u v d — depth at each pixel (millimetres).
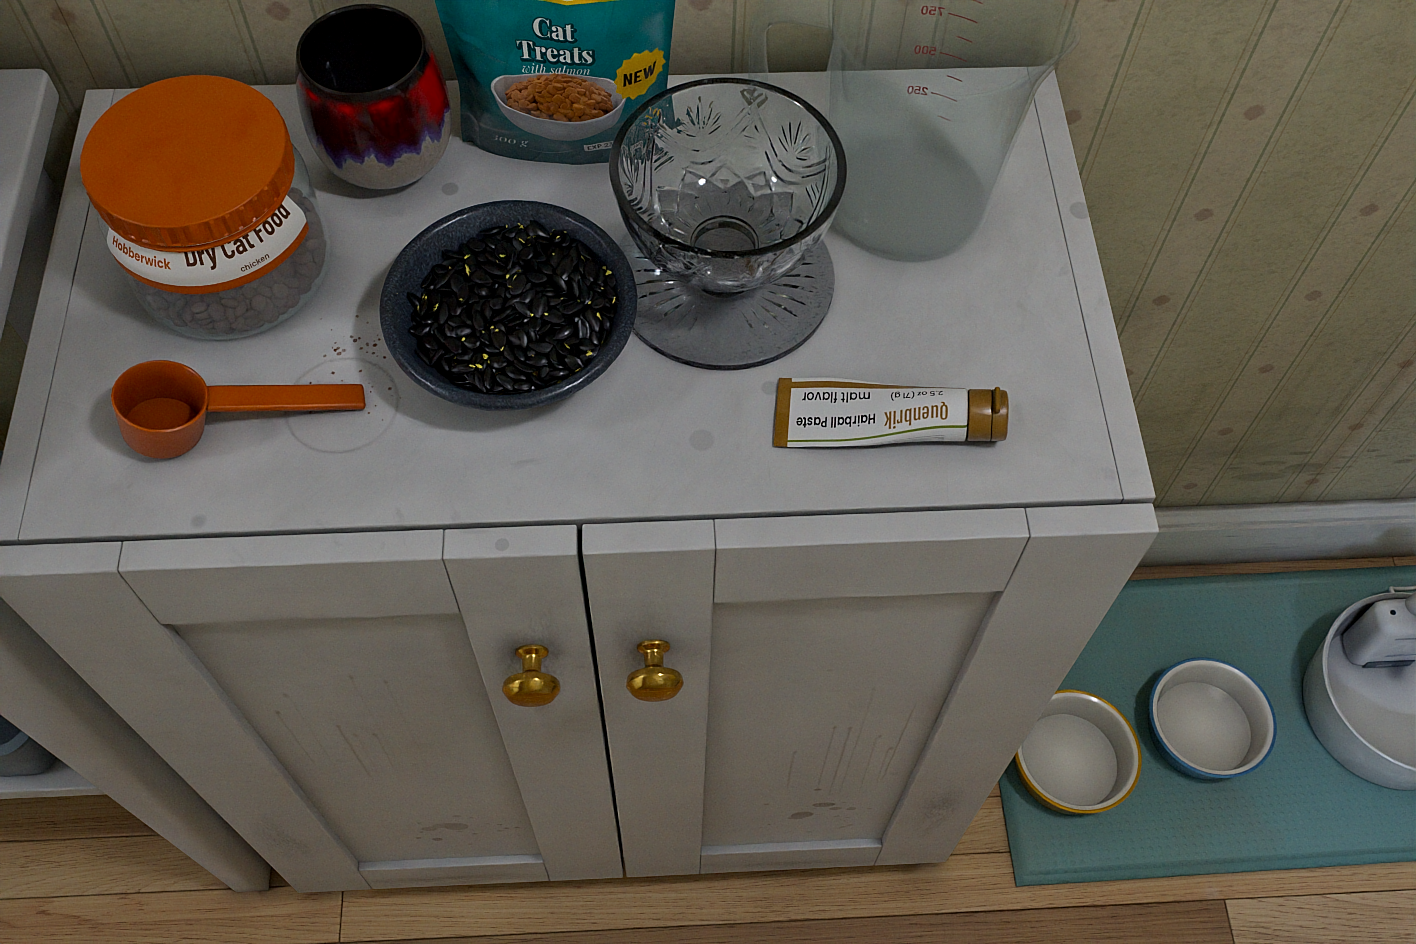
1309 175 1049
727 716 988
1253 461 1431
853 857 1319
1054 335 809
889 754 1081
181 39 880
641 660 869
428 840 1223
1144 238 1104
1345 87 970
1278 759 1493
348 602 774
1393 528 1552
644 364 794
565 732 976
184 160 734
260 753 981
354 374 788
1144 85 959
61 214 840
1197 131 1001
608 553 738
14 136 844
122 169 730
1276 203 1075
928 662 918
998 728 1016
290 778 1052
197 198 721
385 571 743
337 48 828
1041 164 874
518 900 1409
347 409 771
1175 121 991
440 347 758
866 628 864
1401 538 1575
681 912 1406
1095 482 762
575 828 1185
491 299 764
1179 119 989
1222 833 1451
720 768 1090
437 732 986
